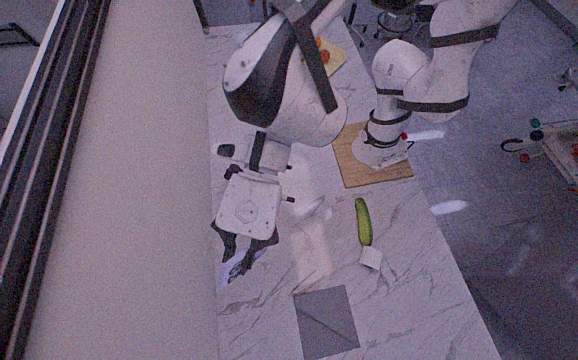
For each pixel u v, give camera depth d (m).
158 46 0.528
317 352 0.578
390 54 0.504
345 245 0.696
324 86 0.242
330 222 0.725
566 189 1.506
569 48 2.480
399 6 0.246
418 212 0.751
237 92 0.217
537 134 1.601
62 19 0.257
